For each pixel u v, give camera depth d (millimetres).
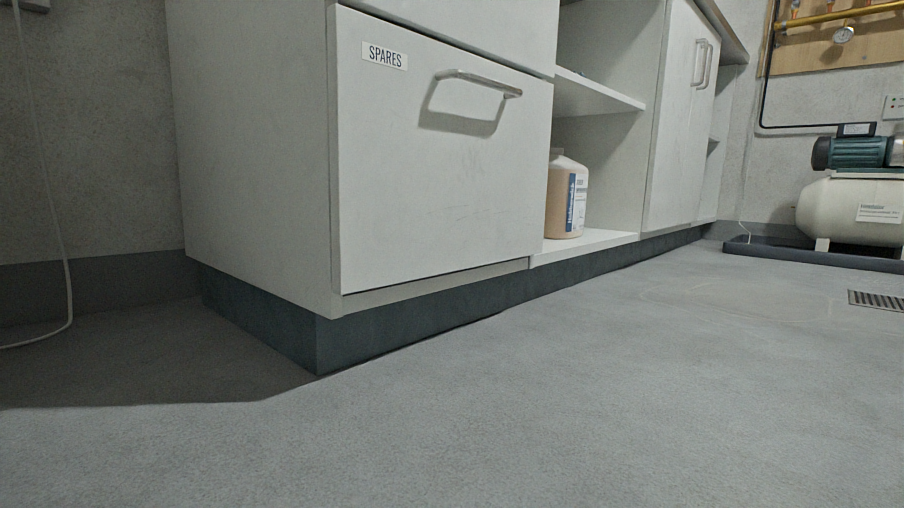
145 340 692
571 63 1421
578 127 1429
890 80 1729
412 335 712
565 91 1044
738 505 372
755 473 415
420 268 599
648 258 1601
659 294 1080
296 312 604
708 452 445
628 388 579
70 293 762
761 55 1988
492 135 678
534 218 810
